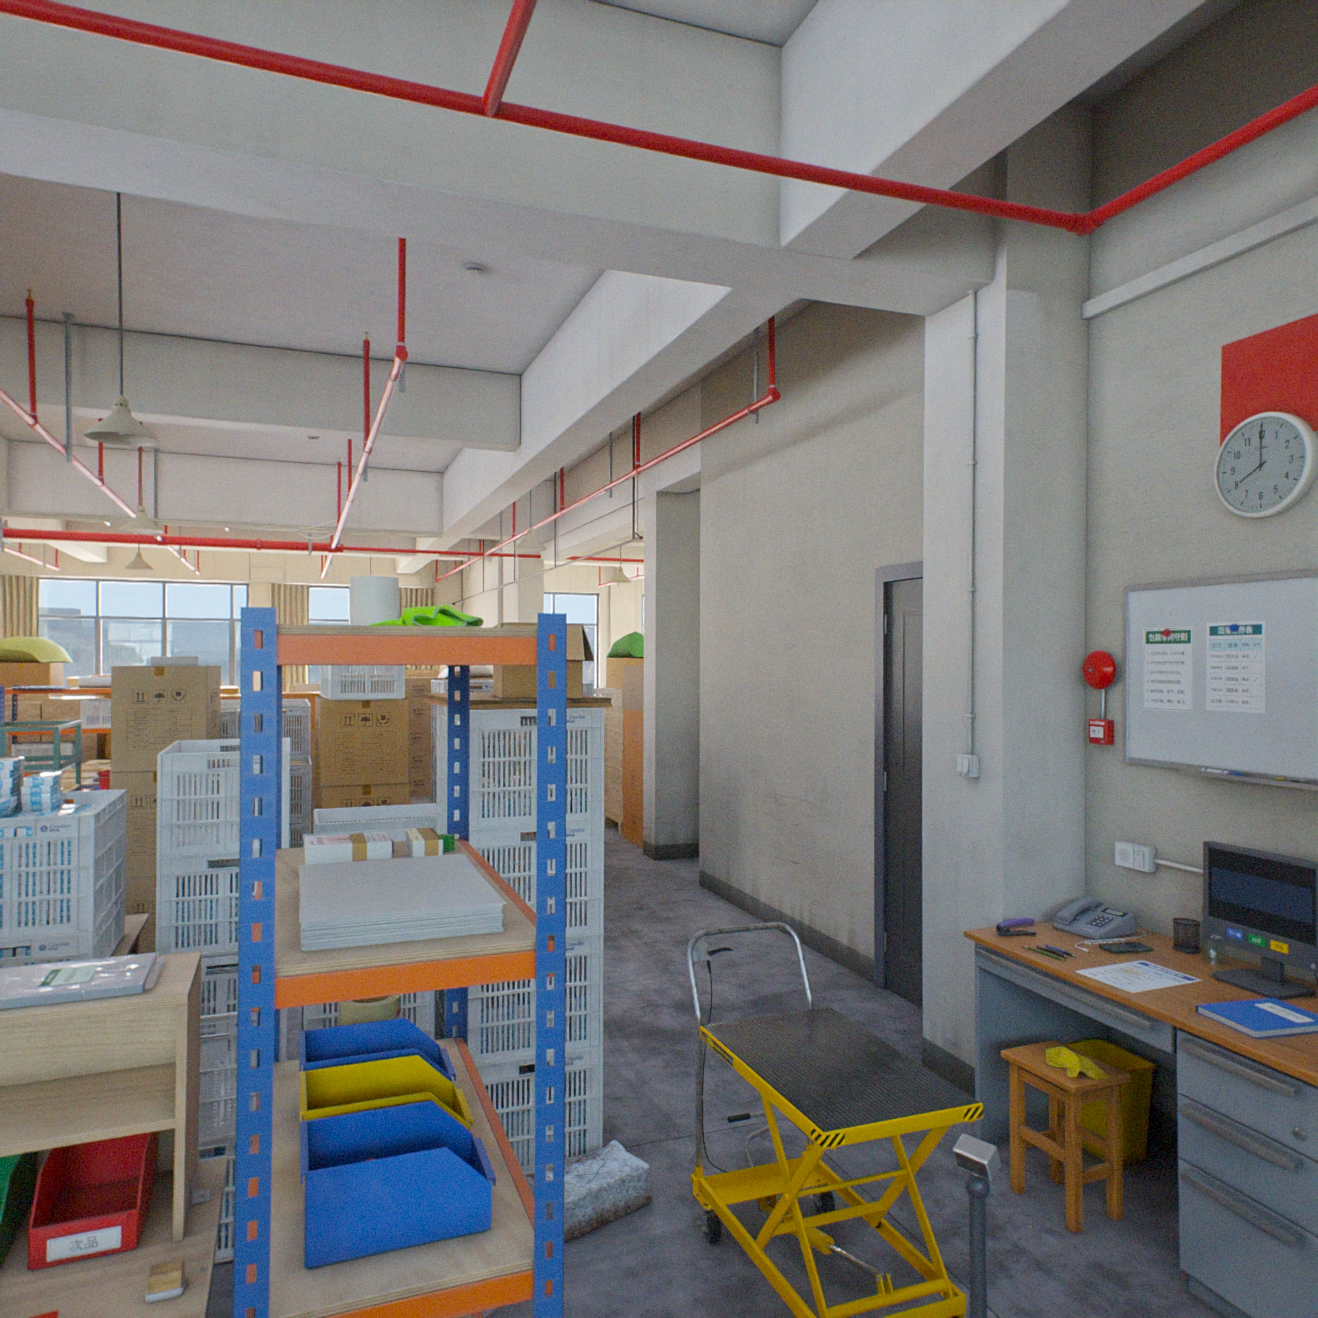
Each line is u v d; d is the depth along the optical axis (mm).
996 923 3766
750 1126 3661
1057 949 3310
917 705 4922
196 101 2831
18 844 2901
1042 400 3794
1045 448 3800
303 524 10786
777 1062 2686
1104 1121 3421
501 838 3270
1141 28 2305
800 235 3377
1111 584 3754
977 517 3871
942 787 4074
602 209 3250
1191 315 3437
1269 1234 2494
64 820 2939
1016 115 2653
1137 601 3625
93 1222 1583
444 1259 1298
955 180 3001
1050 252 3802
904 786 5026
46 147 2852
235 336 6605
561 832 1302
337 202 3152
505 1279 1283
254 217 4837
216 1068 2846
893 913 5120
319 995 1201
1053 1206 3158
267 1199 1179
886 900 5180
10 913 2889
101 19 2053
